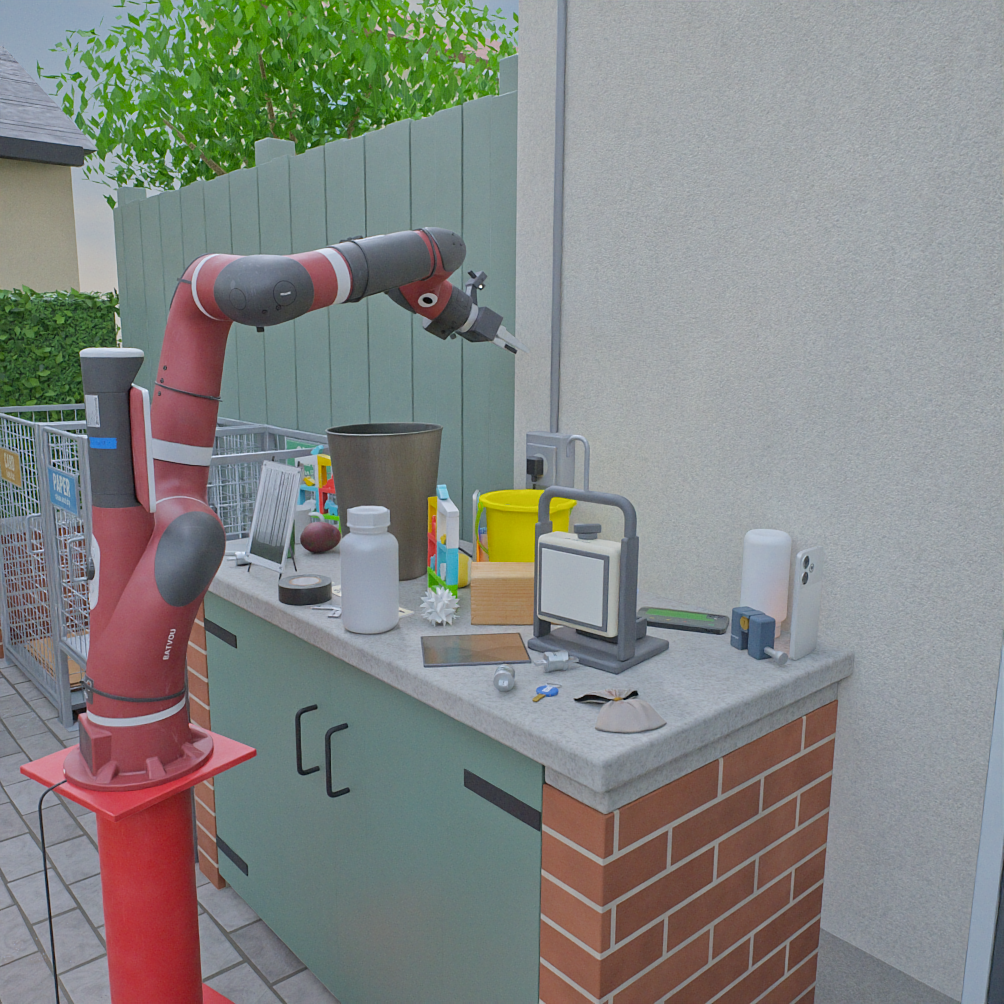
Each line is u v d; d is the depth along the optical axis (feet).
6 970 6.007
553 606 4.453
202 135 26.759
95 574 4.157
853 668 4.670
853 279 4.432
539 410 6.231
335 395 8.325
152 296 11.414
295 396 8.876
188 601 4.205
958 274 4.060
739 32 4.746
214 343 4.823
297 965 6.085
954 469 4.172
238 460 7.001
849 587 4.635
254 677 5.939
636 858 3.747
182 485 4.753
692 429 5.269
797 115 4.554
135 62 22.616
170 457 4.735
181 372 4.719
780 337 4.769
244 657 6.025
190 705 6.867
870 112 4.275
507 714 3.824
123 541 4.120
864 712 4.652
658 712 3.850
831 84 4.403
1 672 11.255
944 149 4.045
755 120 4.734
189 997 4.598
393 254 4.892
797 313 4.679
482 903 4.274
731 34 4.783
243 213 9.288
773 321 4.790
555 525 5.421
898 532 4.407
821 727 4.663
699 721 3.799
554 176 5.797
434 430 5.823
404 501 5.720
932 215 4.116
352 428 6.110
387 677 4.487
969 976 4.403
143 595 4.121
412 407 7.421
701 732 3.815
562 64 5.656
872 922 4.755
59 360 12.064
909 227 4.200
